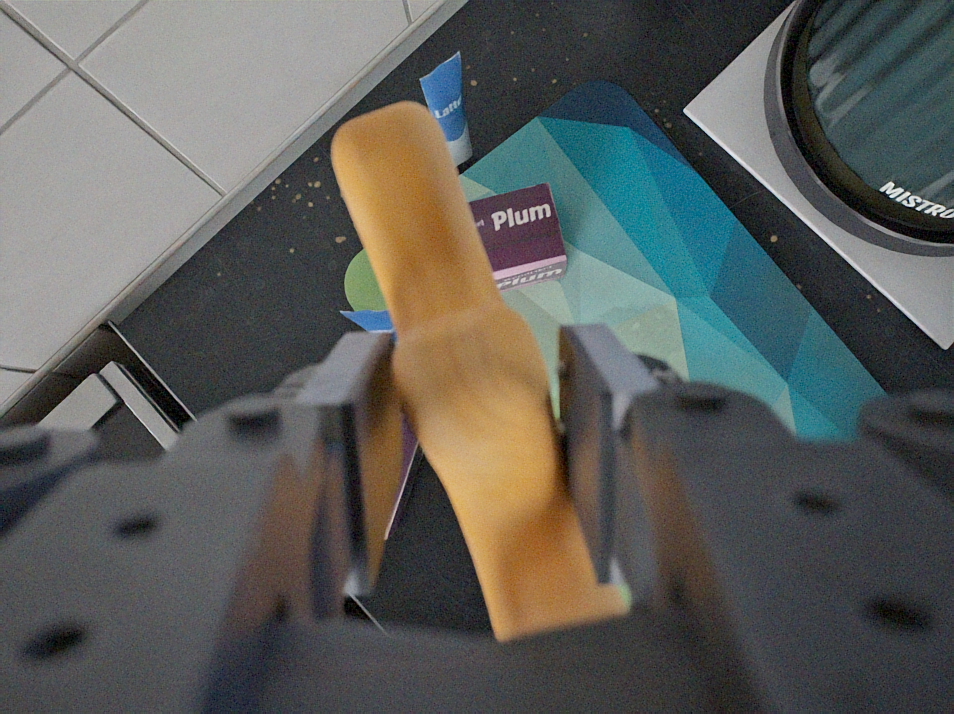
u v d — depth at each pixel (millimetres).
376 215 108
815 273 422
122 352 486
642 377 76
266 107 393
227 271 439
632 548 67
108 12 271
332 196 441
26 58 260
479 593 411
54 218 336
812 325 416
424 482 419
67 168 318
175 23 300
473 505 99
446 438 80
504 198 391
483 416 79
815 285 421
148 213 388
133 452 414
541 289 426
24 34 252
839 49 357
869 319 418
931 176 349
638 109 435
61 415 411
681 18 443
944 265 413
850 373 412
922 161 346
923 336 415
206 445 59
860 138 365
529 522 100
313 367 102
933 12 295
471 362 79
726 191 430
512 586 96
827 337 415
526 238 388
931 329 409
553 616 91
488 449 84
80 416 411
